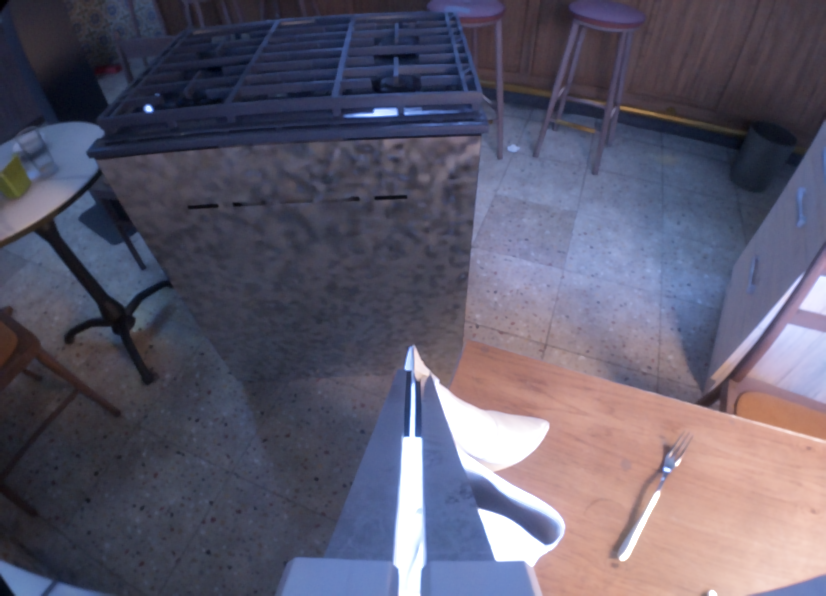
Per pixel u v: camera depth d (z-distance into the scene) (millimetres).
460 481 88
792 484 532
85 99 1643
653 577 474
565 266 1823
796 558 469
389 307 1189
